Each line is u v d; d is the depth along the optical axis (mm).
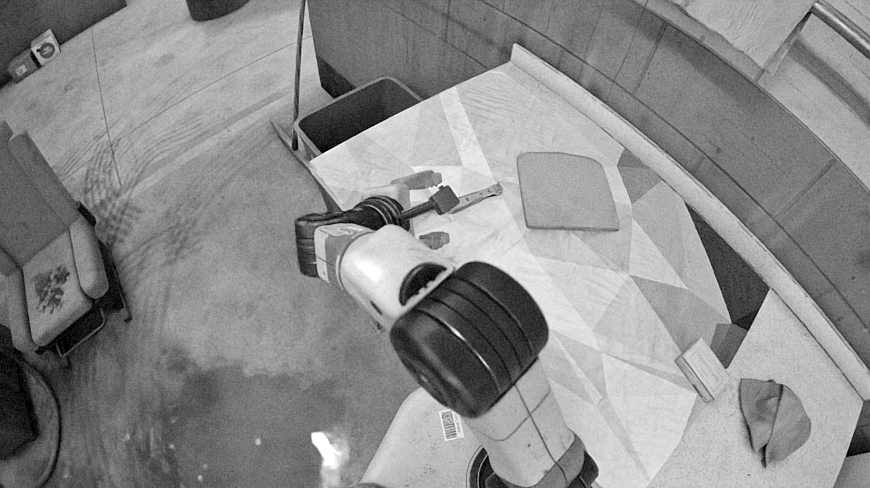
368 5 1393
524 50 954
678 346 648
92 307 1287
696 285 712
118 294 1481
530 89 961
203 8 2634
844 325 598
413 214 451
